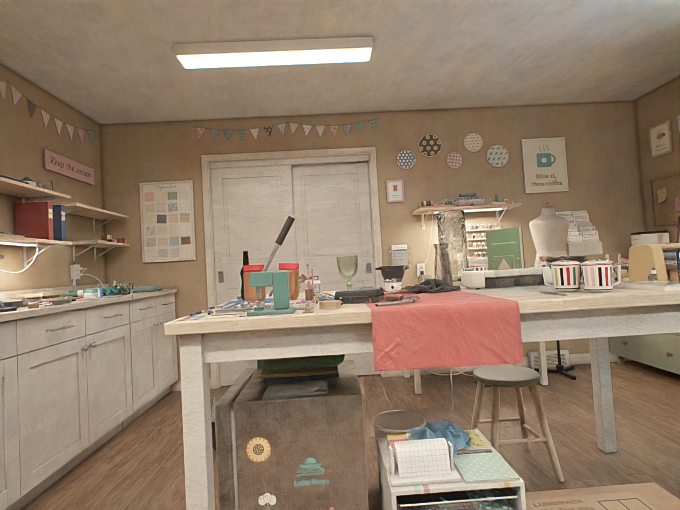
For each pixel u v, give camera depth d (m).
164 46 2.474
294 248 3.686
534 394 1.872
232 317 1.147
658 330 1.192
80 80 2.835
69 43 2.386
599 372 2.054
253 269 1.606
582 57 2.919
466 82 3.223
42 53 2.474
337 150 3.700
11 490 1.703
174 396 3.419
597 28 2.550
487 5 2.253
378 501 1.742
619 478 1.812
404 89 3.288
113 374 2.549
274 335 1.156
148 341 3.056
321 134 3.714
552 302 1.140
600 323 1.188
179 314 3.611
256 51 2.471
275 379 1.455
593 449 2.091
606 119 3.809
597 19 2.451
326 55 2.563
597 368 2.063
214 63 2.582
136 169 3.651
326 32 2.424
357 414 1.273
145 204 3.632
